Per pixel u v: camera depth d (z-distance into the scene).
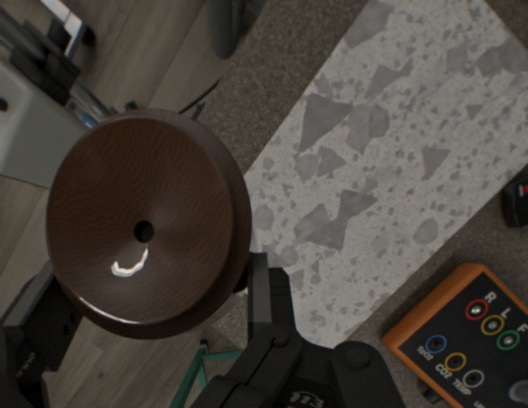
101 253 0.102
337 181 0.402
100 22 1.095
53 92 0.496
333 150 0.392
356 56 0.360
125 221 0.102
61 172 0.097
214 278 0.093
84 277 0.102
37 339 0.100
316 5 0.349
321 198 0.411
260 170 0.407
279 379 0.074
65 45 0.481
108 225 0.101
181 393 0.947
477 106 0.364
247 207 0.094
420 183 0.394
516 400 0.426
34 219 1.341
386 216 0.410
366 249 0.426
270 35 0.362
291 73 0.371
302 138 0.391
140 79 1.137
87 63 1.138
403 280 0.434
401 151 0.385
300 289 0.452
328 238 0.426
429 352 0.419
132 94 1.155
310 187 0.408
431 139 0.378
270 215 0.424
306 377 0.080
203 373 1.282
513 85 0.354
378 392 0.069
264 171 0.407
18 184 1.300
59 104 0.515
